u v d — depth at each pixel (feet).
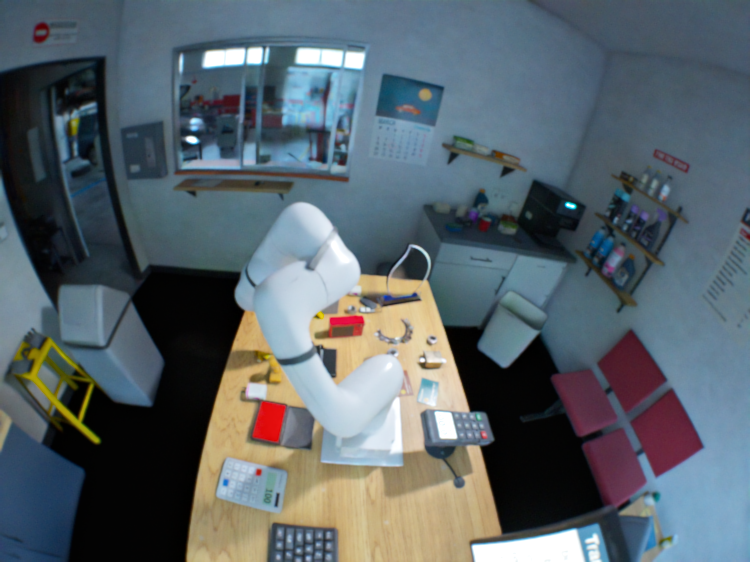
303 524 1.324
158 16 2.895
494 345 6.627
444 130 5.641
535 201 6.262
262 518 1.289
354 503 1.516
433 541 1.327
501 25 3.997
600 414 4.019
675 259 3.356
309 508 1.428
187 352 5.345
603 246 4.989
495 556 0.823
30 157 3.272
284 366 1.113
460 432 1.694
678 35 1.522
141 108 4.233
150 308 6.008
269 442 1.729
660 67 2.689
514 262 6.113
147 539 2.051
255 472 1.509
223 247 7.005
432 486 1.684
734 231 1.985
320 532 1.253
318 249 1.255
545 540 0.614
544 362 6.999
